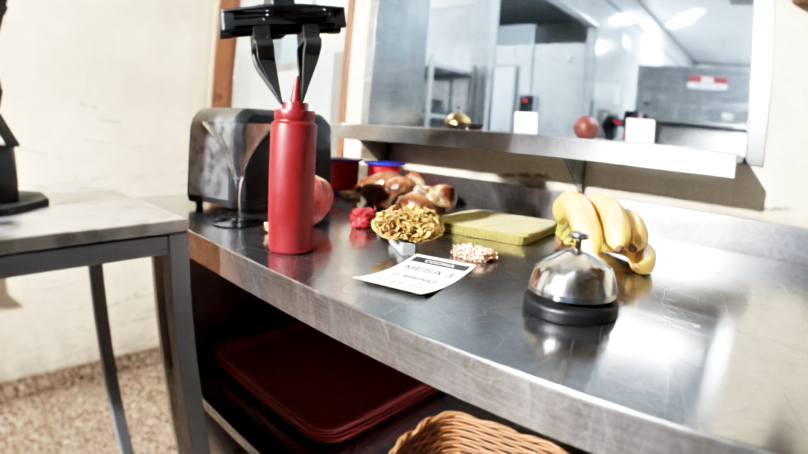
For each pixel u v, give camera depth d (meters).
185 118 1.799
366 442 0.765
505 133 0.841
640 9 6.204
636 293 0.491
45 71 1.309
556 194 0.934
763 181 0.724
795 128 0.685
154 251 0.480
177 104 1.759
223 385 0.876
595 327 0.389
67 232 0.394
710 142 3.309
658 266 0.616
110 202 0.564
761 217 0.730
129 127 1.610
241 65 1.821
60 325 1.459
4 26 1.157
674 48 8.010
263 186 0.772
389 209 0.590
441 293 0.451
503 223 0.761
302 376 0.915
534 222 0.795
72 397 1.419
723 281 0.555
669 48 7.712
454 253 0.597
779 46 0.685
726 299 0.481
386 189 0.867
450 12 3.611
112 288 1.629
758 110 0.715
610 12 5.303
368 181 0.926
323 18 0.532
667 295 0.488
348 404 0.835
